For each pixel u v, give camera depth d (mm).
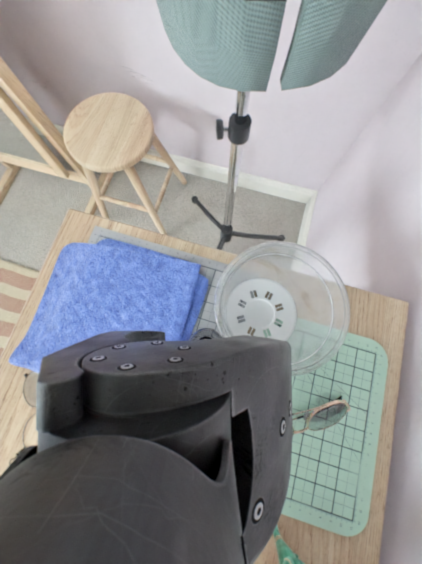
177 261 354
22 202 1225
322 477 307
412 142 497
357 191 691
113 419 70
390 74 621
